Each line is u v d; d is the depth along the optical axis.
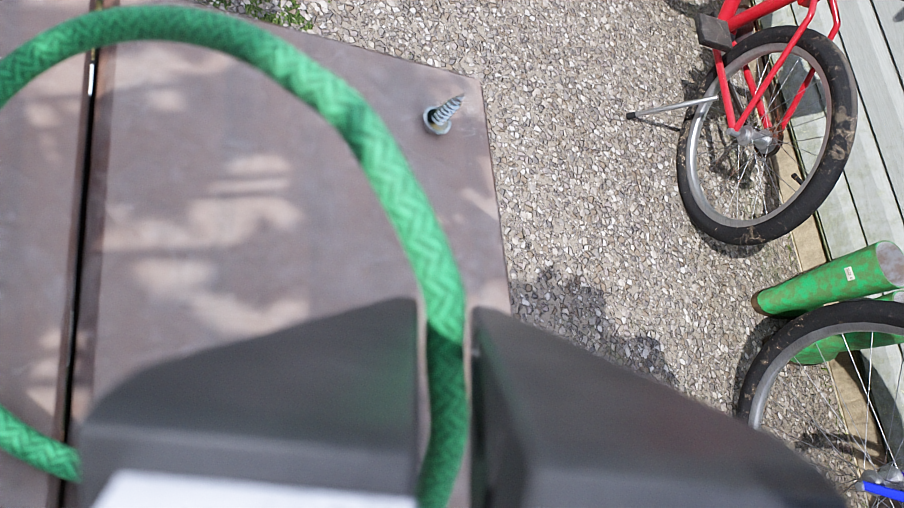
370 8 1.423
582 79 1.724
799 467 0.058
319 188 0.216
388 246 0.223
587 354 0.089
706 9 2.189
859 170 1.839
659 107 1.706
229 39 0.113
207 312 0.185
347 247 0.215
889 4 1.809
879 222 1.783
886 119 1.791
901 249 1.735
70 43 0.135
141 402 0.054
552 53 1.695
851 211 1.856
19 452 0.147
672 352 1.562
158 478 0.052
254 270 0.196
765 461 0.058
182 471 0.052
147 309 0.177
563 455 0.055
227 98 0.210
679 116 1.901
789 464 0.058
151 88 0.198
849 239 1.846
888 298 1.501
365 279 0.214
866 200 1.816
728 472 0.056
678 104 1.671
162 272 0.182
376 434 0.054
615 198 1.637
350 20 1.383
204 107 0.205
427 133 0.248
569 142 1.616
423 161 0.242
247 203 0.202
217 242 0.193
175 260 0.185
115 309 0.173
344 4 1.389
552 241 1.477
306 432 0.053
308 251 0.207
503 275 0.244
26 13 0.186
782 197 2.040
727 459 0.057
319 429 0.053
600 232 1.569
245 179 0.204
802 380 1.793
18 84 0.142
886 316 1.215
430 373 0.107
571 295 1.454
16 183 0.171
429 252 0.100
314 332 0.082
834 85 1.368
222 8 1.229
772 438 0.065
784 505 0.054
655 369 1.514
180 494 0.050
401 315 0.098
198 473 0.052
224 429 0.052
